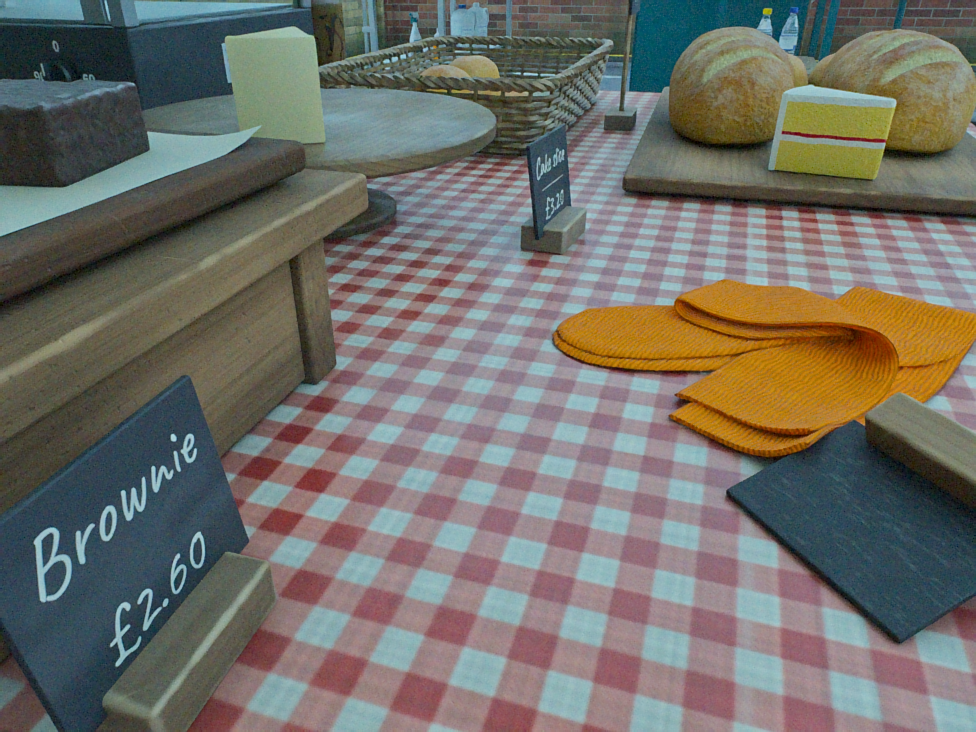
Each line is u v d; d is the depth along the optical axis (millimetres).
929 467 250
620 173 683
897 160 645
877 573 230
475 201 607
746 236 527
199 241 259
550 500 272
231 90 928
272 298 306
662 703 198
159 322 224
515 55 1066
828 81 734
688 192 602
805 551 243
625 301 429
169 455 201
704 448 300
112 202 239
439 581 237
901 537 239
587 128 864
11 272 201
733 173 612
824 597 230
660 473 286
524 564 243
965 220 554
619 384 345
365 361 367
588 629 219
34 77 824
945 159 646
